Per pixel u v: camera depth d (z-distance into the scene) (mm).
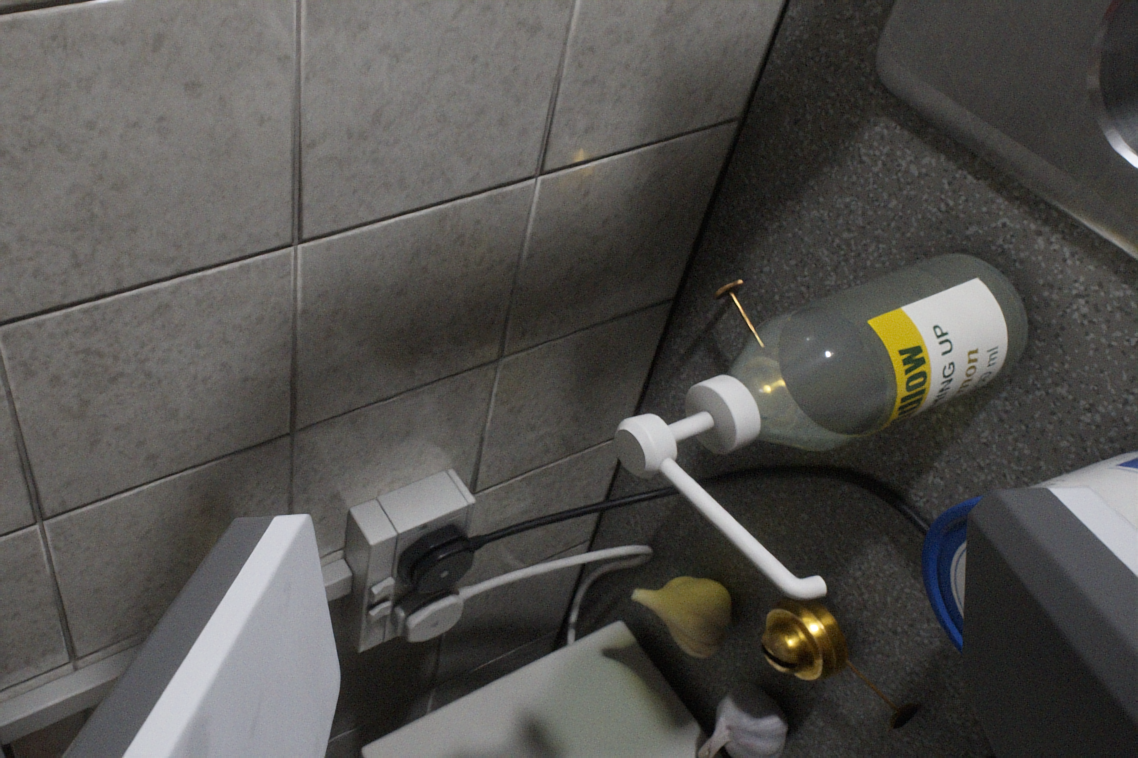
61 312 525
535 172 627
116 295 535
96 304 531
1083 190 515
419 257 626
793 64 645
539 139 610
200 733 75
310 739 100
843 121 625
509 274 680
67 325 531
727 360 771
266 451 677
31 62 434
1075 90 506
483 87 562
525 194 636
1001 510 90
